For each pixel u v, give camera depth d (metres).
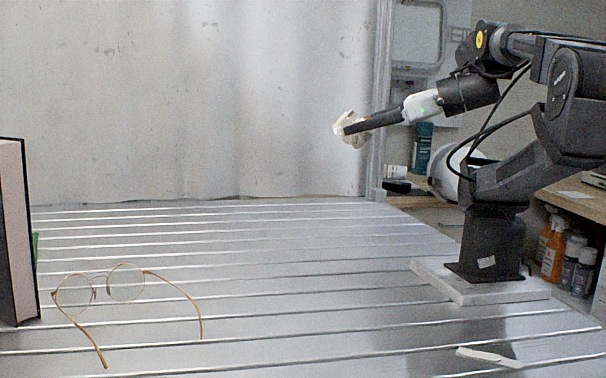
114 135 1.193
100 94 1.161
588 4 2.074
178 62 1.174
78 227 1.055
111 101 1.168
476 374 0.576
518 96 2.167
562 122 0.500
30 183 1.193
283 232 1.042
